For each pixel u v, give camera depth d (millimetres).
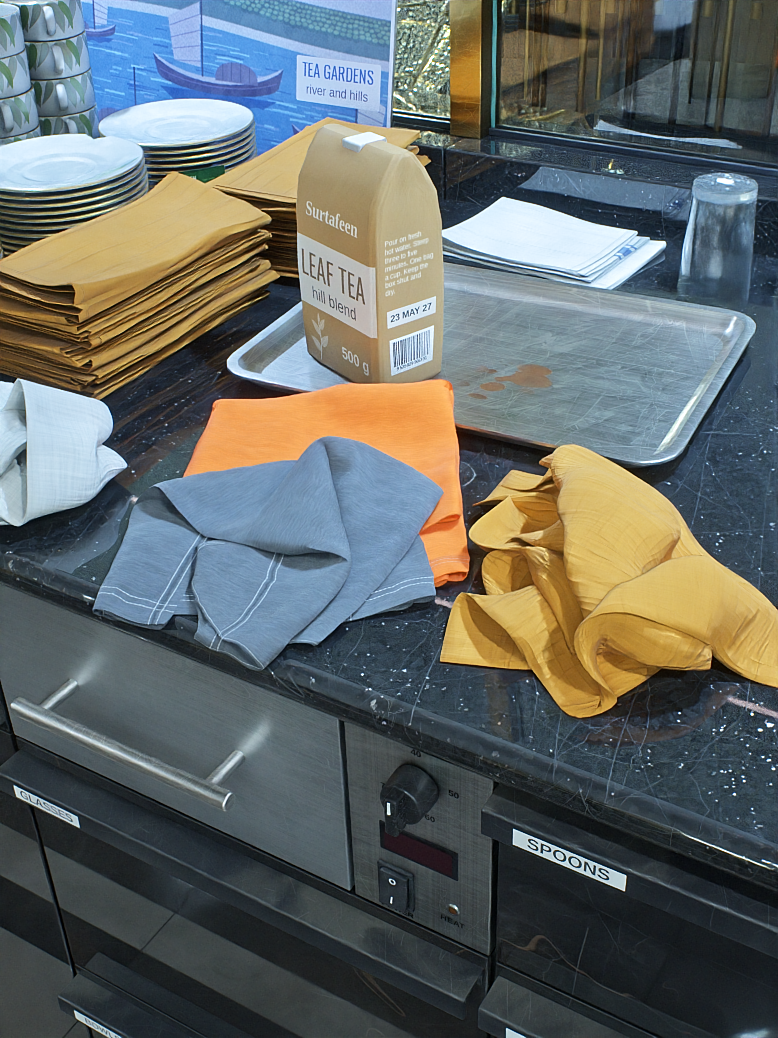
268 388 1093
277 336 1153
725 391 1069
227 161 1417
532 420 1031
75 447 923
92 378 1069
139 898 1096
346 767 858
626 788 698
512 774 724
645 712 747
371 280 1008
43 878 1176
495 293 1237
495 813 746
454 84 1445
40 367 1090
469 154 1429
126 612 836
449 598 845
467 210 1442
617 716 745
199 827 985
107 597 841
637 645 737
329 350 1100
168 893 1064
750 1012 759
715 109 4695
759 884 665
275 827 929
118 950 1168
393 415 1001
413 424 994
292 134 1531
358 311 1038
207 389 1102
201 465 961
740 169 1343
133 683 934
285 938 1001
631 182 1345
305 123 1516
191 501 909
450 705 758
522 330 1170
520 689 768
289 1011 1056
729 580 765
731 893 692
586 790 703
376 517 885
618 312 1189
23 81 1396
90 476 928
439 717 750
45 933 1234
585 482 817
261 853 958
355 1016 1004
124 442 1030
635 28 4309
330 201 1020
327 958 982
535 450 999
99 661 943
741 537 892
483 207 1449
